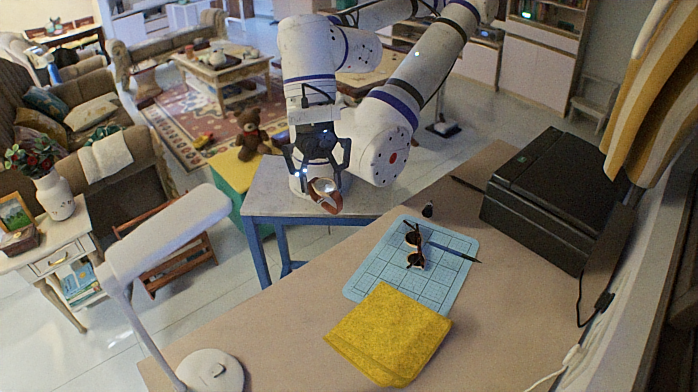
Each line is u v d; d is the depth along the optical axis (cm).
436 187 102.4
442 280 76.2
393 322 68.0
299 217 105.7
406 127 88.0
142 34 569.1
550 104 307.4
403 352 62.8
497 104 326.0
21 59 265.6
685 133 49.4
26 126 165.2
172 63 483.9
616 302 49.7
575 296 69.1
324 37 63.1
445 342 64.5
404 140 88.7
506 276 75.9
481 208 88.2
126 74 399.7
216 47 354.3
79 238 122.8
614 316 46.5
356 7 84.3
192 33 442.7
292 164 70.1
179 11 594.8
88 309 153.8
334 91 66.5
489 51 329.4
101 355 133.9
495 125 291.3
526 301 70.0
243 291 167.3
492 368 58.9
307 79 63.2
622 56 255.4
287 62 63.7
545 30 275.5
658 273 48.0
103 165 144.6
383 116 86.2
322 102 66.8
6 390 119.1
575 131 286.4
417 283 76.0
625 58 254.1
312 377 60.2
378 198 108.4
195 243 172.4
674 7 43.7
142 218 149.8
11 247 105.0
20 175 121.7
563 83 286.2
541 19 280.7
